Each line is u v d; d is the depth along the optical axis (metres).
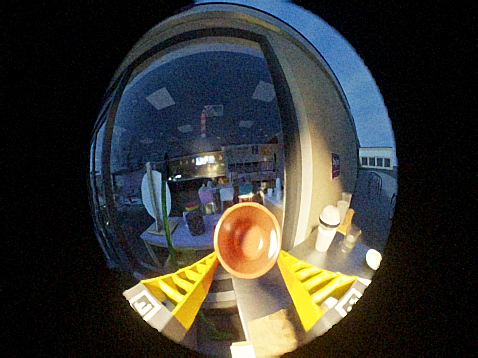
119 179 2.653
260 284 0.167
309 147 0.363
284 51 0.277
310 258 0.193
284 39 0.270
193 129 3.101
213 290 0.366
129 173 2.518
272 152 6.861
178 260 0.741
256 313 0.080
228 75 1.128
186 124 2.566
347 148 0.699
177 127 2.506
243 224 0.153
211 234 0.709
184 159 8.059
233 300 0.314
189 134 3.478
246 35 0.295
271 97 1.816
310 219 0.399
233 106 2.205
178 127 2.534
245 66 0.953
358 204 1.037
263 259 0.089
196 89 1.272
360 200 1.088
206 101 1.763
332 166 0.442
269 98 1.865
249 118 3.019
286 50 0.282
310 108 0.344
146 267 0.259
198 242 0.591
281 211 0.822
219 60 0.769
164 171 0.281
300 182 0.436
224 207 3.132
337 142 0.493
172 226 0.694
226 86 1.415
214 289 0.376
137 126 1.162
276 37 0.247
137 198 2.473
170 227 0.669
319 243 0.205
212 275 0.057
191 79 0.974
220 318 0.262
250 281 0.182
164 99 1.080
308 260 0.190
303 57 0.342
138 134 1.504
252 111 2.546
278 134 4.311
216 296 0.340
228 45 0.462
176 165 7.819
